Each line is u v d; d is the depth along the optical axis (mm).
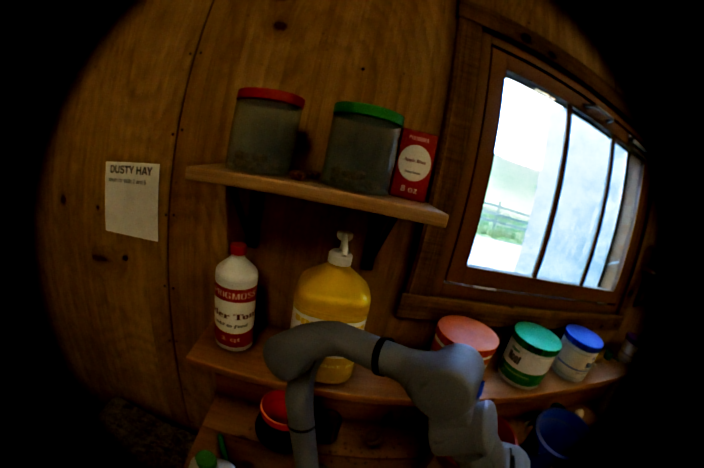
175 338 729
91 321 727
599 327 727
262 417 588
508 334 731
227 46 541
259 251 662
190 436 733
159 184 619
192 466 372
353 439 705
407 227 650
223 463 403
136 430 643
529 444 519
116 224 640
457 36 524
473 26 513
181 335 725
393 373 288
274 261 668
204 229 648
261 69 560
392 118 444
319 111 587
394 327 714
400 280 682
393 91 576
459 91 558
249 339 587
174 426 747
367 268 667
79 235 648
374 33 541
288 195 432
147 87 554
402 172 534
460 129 579
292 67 561
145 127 581
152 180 614
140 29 505
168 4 492
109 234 649
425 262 653
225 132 594
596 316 713
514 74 565
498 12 511
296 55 553
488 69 556
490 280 687
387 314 704
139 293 693
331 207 638
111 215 633
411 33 539
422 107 585
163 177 615
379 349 300
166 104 570
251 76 563
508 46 537
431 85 571
